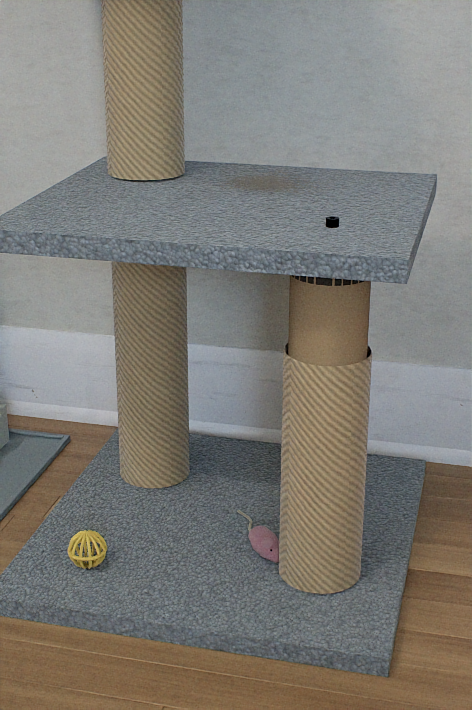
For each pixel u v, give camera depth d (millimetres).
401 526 1251
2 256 1515
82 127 1416
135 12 1120
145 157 1177
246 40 1324
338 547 1105
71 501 1304
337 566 1114
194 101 1367
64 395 1557
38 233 998
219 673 1042
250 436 1500
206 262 968
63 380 1549
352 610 1100
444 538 1269
